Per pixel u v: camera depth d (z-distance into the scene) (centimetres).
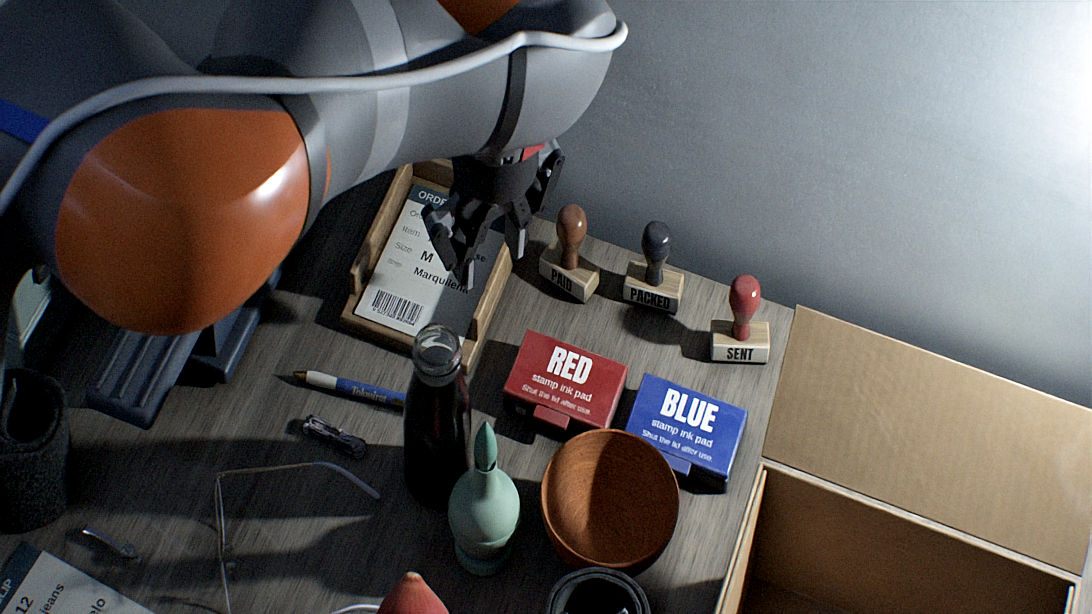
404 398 192.2
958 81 182.7
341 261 202.9
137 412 182.2
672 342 198.5
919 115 186.2
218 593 181.0
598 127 200.7
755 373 196.6
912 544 174.0
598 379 192.8
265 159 136.7
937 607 177.1
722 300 201.6
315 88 141.2
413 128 153.3
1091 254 187.7
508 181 178.3
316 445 190.3
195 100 135.5
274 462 189.1
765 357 196.3
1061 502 171.1
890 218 193.8
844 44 185.0
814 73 187.9
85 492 186.5
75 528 184.3
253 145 136.4
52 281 192.3
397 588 173.2
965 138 185.8
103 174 131.7
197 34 213.5
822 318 176.7
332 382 193.2
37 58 135.2
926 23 180.7
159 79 133.6
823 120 190.4
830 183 194.1
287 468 188.7
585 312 200.2
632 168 202.0
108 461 188.5
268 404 192.8
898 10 181.0
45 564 181.9
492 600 181.5
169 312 134.4
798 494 175.7
